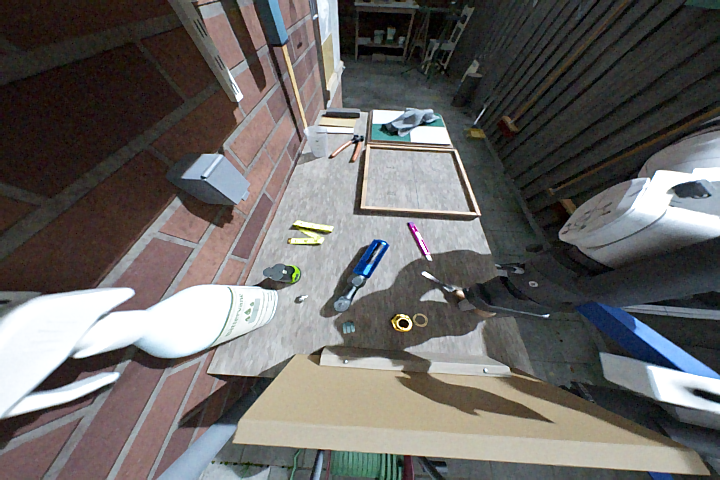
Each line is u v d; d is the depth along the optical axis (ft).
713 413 0.714
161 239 0.629
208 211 0.813
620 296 0.442
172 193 0.649
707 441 0.645
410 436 0.446
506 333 1.016
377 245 1.146
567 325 3.481
